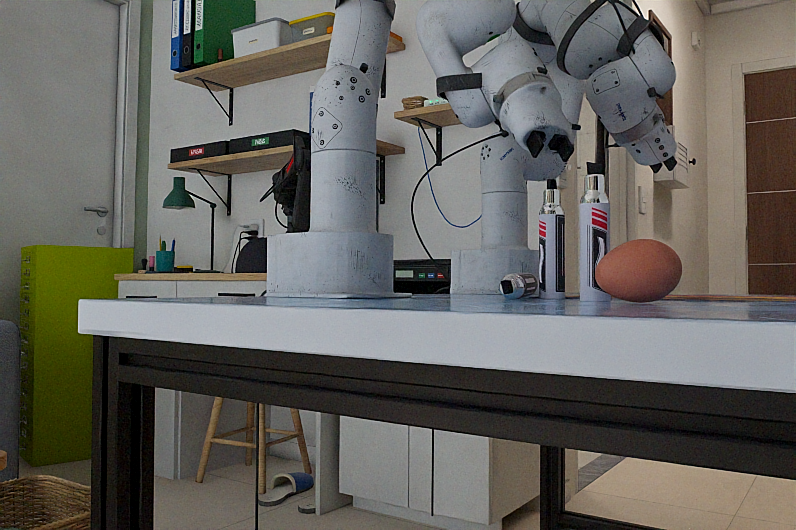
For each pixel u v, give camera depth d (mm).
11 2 2918
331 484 2175
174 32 2888
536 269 1167
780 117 4250
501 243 1169
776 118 4262
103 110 3278
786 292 4198
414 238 2521
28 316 2730
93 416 655
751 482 2490
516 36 1137
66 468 2625
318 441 2139
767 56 4300
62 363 2708
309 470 2578
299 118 2862
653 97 967
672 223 3620
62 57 3109
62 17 3110
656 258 613
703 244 4318
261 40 2697
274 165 2831
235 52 2780
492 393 416
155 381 602
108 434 640
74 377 2735
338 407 482
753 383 324
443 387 435
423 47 869
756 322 325
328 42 2498
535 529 2016
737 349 329
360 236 790
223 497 2299
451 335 420
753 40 4349
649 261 612
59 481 1623
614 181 3087
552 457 1493
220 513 2137
